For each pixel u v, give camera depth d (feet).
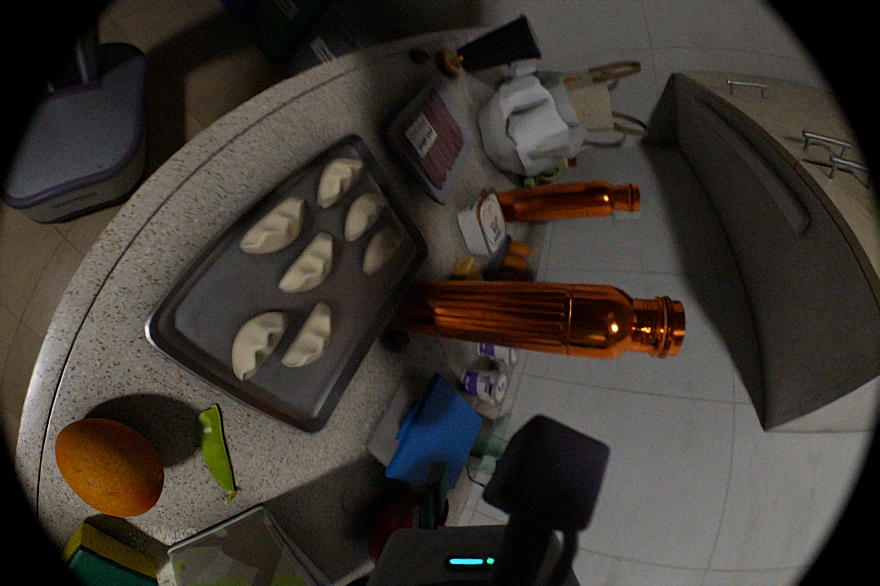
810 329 0.404
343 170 0.635
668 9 0.825
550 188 1.384
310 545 0.649
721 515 0.568
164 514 0.294
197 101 1.578
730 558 0.384
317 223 0.675
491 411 1.595
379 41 1.975
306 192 0.631
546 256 2.182
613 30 1.384
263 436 0.570
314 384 0.704
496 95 1.245
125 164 0.868
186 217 0.389
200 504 0.385
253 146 0.485
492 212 1.338
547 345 0.700
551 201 1.380
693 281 1.340
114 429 0.207
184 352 0.399
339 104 0.663
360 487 0.864
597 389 1.381
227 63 1.660
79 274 0.196
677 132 1.905
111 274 0.261
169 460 0.347
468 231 1.307
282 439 0.618
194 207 0.401
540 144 1.206
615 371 1.378
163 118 1.330
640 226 1.826
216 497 0.428
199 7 0.935
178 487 0.349
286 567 0.352
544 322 0.678
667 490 0.839
